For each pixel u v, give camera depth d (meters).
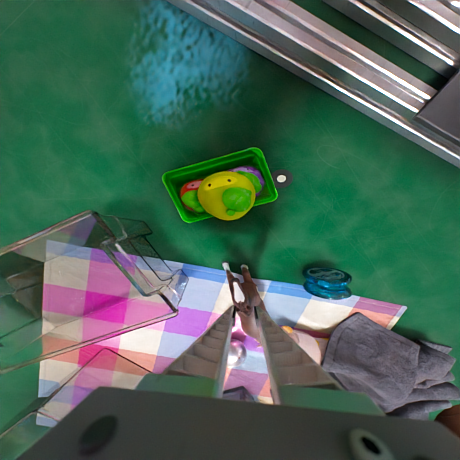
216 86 0.183
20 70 0.185
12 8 0.172
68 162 0.207
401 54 0.172
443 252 0.222
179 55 0.177
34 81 0.187
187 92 0.185
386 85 0.154
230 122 0.191
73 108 0.192
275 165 0.201
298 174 0.203
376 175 0.201
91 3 0.169
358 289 0.239
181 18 0.170
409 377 0.194
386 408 0.237
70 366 0.289
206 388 0.050
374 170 0.200
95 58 0.180
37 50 0.180
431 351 0.218
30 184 0.215
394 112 0.173
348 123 0.188
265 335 0.090
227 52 0.176
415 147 0.192
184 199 0.165
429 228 0.215
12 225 0.229
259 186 0.159
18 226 0.230
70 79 0.186
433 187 0.202
